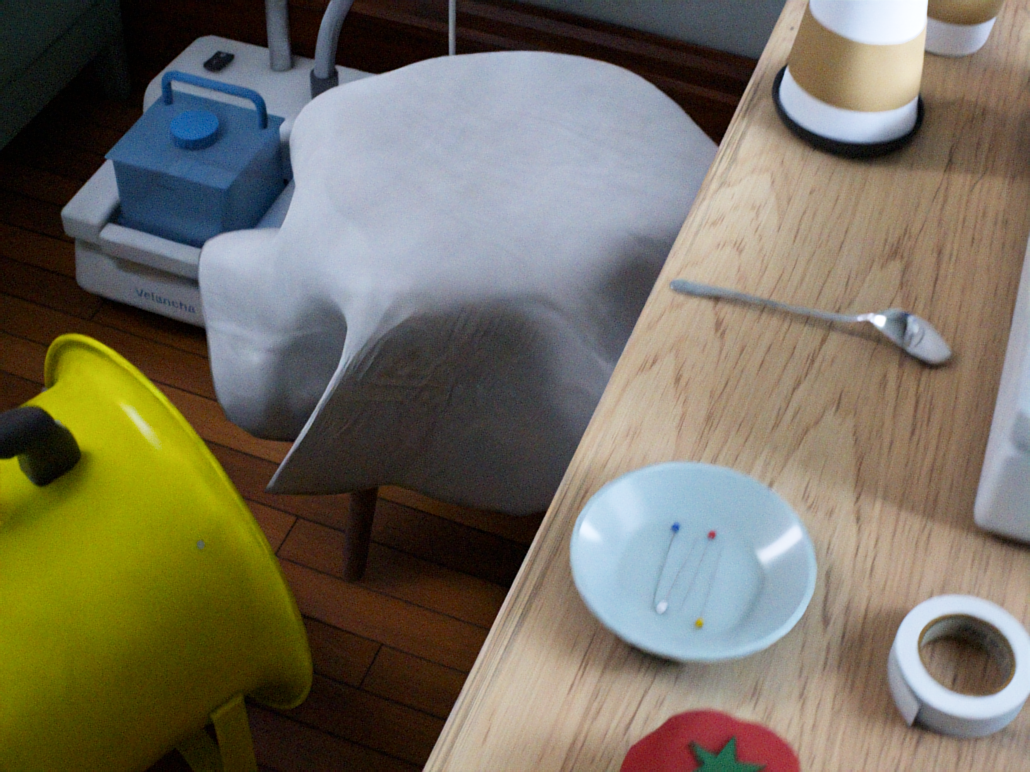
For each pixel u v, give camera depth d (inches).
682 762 21.21
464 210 48.96
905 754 23.29
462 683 58.65
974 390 28.84
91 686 43.69
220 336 54.97
